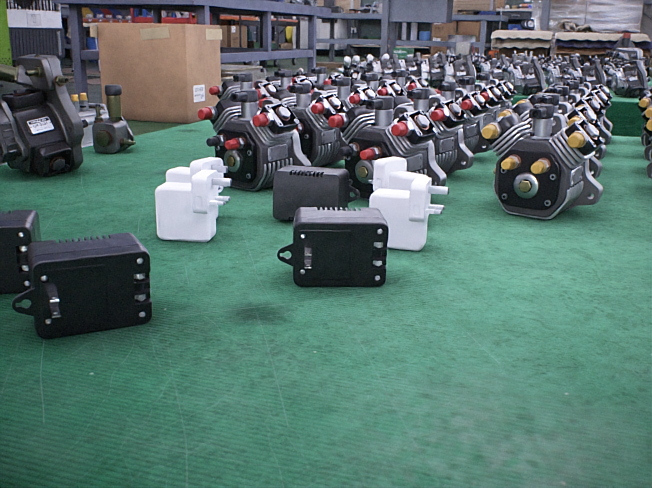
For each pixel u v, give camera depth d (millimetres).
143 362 526
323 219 674
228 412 460
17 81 1158
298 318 614
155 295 659
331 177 889
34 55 1149
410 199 784
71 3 3442
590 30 5252
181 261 758
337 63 8092
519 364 537
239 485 386
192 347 553
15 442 421
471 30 9517
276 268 742
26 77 1164
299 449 421
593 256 807
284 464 406
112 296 572
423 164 1041
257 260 766
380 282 691
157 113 3090
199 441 426
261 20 5344
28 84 1166
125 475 392
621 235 896
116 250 568
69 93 4355
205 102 3178
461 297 670
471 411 468
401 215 802
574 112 1100
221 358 535
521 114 1156
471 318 622
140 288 586
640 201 1089
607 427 452
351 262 682
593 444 433
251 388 491
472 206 1033
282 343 563
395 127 959
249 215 955
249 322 603
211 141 1062
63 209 968
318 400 477
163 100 3064
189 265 746
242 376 508
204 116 1090
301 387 494
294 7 4230
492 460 414
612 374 524
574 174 939
